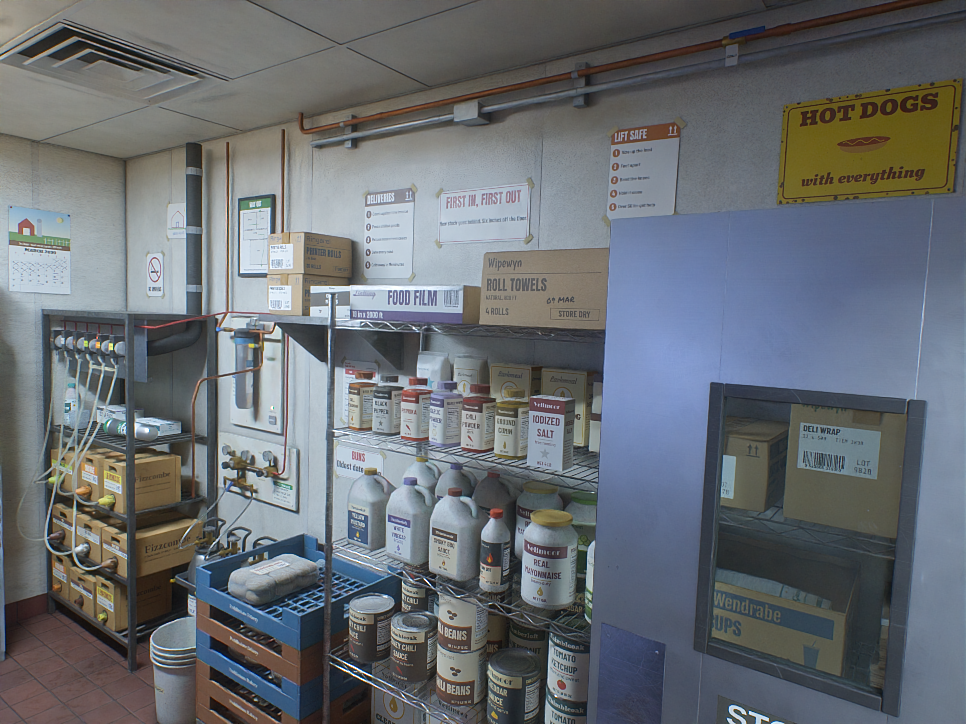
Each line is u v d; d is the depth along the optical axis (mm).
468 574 1937
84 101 2800
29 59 2388
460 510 1957
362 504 2158
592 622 1167
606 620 1150
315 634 2259
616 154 2052
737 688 1020
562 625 1684
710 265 1016
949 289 838
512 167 2287
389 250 2653
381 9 1852
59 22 2108
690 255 1034
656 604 1094
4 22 2031
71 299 3732
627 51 2018
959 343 834
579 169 2134
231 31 2035
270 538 3091
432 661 2114
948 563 852
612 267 1113
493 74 2314
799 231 939
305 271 2572
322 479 2971
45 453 3657
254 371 3205
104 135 3361
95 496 3339
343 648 2374
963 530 841
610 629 1145
